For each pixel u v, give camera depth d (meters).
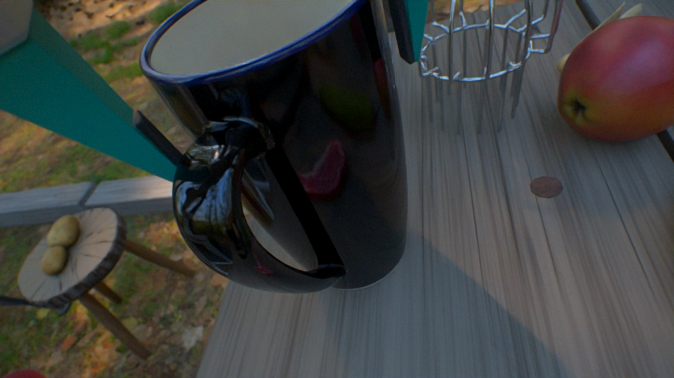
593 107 0.206
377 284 0.220
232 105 0.112
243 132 0.112
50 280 0.964
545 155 0.246
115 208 1.636
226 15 0.166
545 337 0.178
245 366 0.211
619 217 0.205
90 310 1.025
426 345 0.191
